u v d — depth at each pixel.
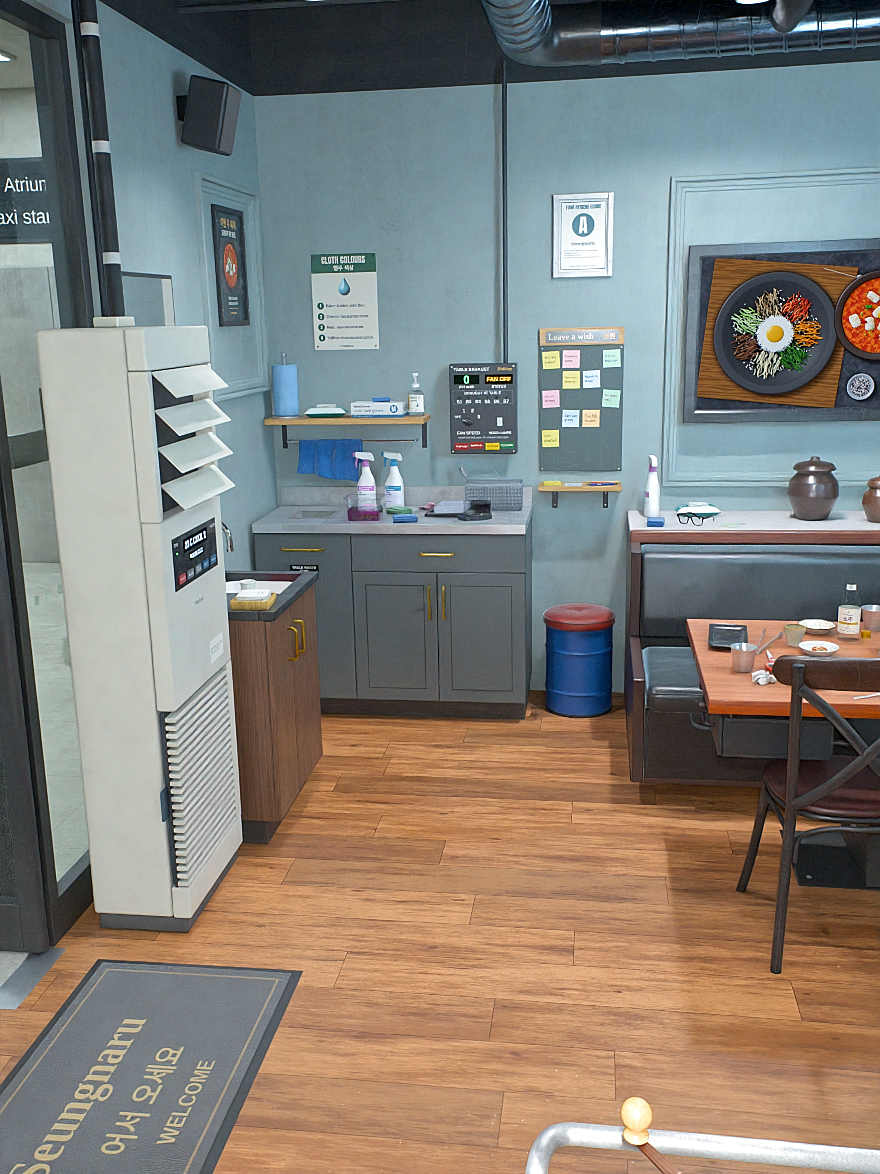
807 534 4.571
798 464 4.788
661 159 4.788
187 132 4.039
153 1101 2.639
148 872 3.305
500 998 3.007
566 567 5.265
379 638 4.965
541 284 4.978
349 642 4.990
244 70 4.837
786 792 3.030
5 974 3.180
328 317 5.140
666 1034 2.847
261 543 4.939
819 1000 2.976
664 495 5.120
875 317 4.750
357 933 3.336
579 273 4.927
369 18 4.822
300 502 5.358
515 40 3.774
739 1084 2.664
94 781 3.258
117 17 3.583
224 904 3.519
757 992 3.013
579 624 4.926
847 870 3.636
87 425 3.004
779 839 3.865
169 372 3.084
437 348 5.109
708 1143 1.170
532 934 3.309
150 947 3.292
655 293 4.918
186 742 3.260
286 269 5.123
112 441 3.004
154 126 3.877
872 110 4.633
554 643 5.024
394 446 5.245
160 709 3.173
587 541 5.221
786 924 3.338
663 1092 2.641
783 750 3.297
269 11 4.874
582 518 5.199
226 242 4.600
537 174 4.872
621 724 4.958
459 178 4.922
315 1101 2.636
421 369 5.142
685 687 4.021
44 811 3.232
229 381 4.675
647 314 4.944
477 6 4.751
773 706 3.035
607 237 4.885
